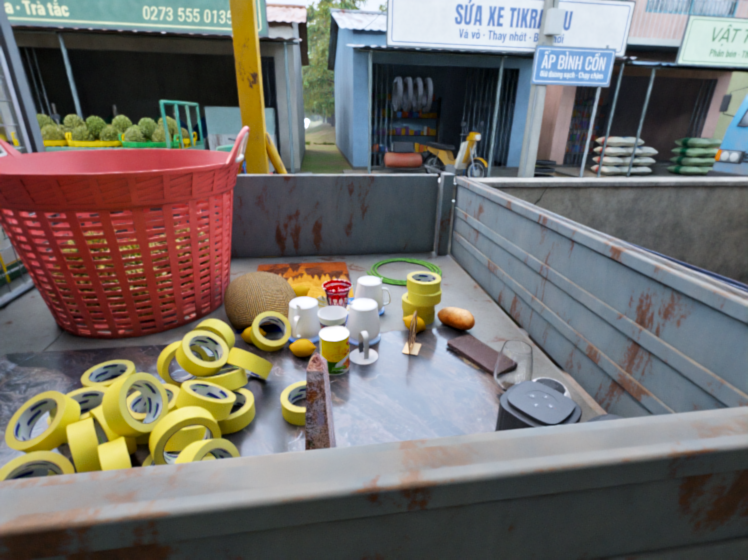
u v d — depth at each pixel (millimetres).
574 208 2593
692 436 339
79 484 284
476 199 1589
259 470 298
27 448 692
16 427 725
